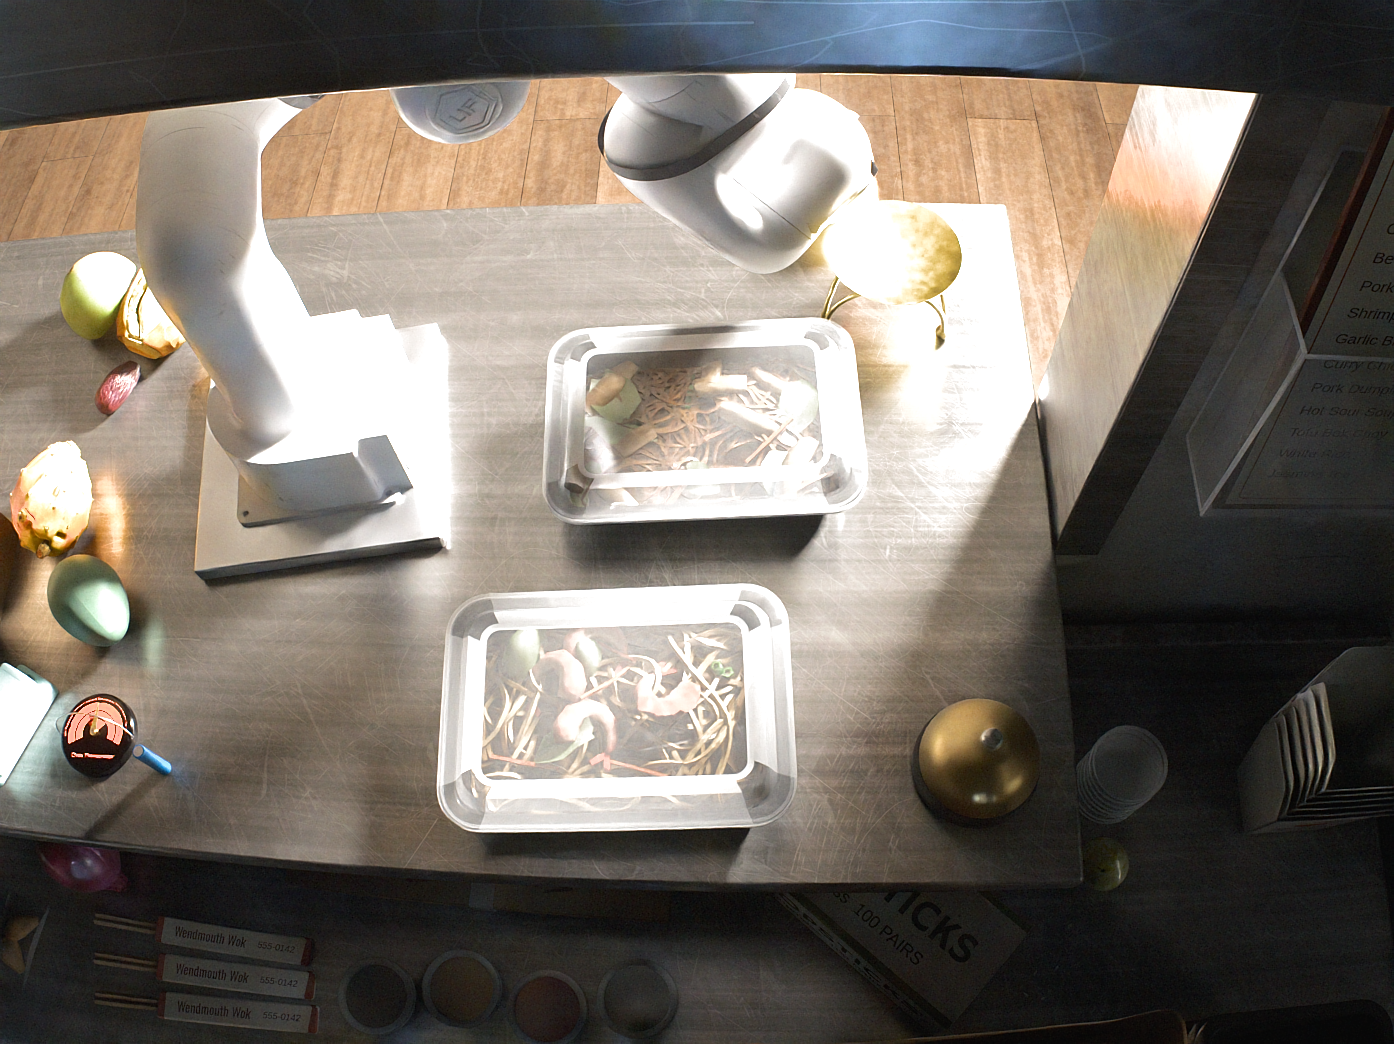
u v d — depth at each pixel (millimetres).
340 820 771
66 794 785
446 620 837
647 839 756
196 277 653
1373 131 472
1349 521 805
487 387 928
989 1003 886
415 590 849
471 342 950
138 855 977
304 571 861
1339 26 90
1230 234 539
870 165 766
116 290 937
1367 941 878
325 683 818
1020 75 99
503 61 100
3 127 106
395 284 984
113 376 929
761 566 843
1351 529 816
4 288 1022
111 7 93
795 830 753
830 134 707
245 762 793
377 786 781
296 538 857
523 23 96
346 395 824
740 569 843
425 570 856
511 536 865
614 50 99
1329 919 891
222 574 857
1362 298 533
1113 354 693
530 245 995
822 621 821
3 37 95
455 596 845
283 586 856
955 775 720
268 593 854
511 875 749
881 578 833
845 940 840
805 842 749
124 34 96
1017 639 805
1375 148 461
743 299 955
